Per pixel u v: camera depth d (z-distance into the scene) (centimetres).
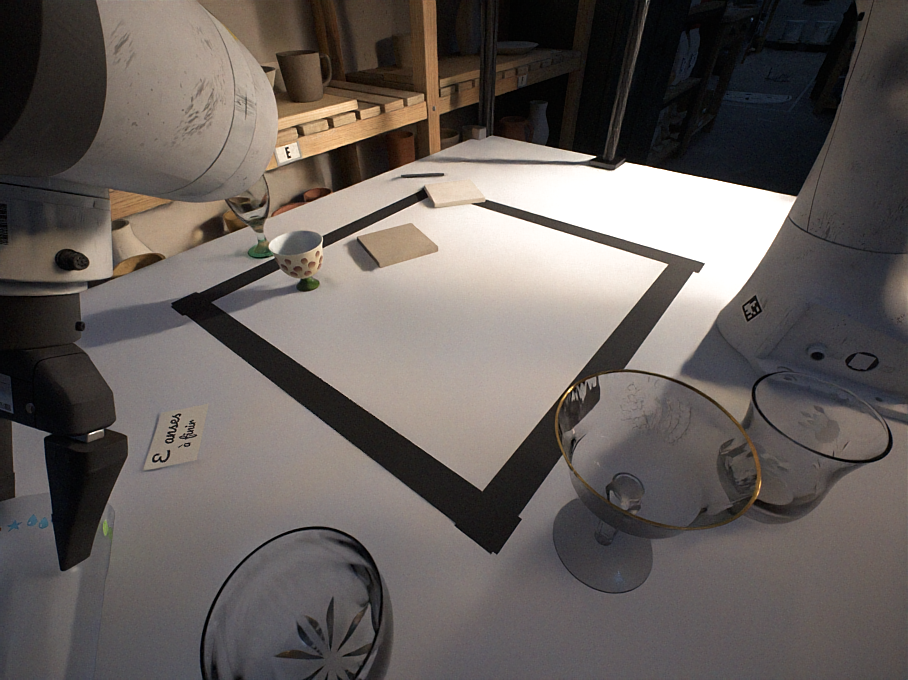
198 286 61.1
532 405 43.1
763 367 45.2
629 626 28.4
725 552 31.9
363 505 35.3
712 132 366.6
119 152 15.9
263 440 40.4
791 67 596.8
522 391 44.6
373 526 33.9
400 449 39.3
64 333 24.4
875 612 28.8
